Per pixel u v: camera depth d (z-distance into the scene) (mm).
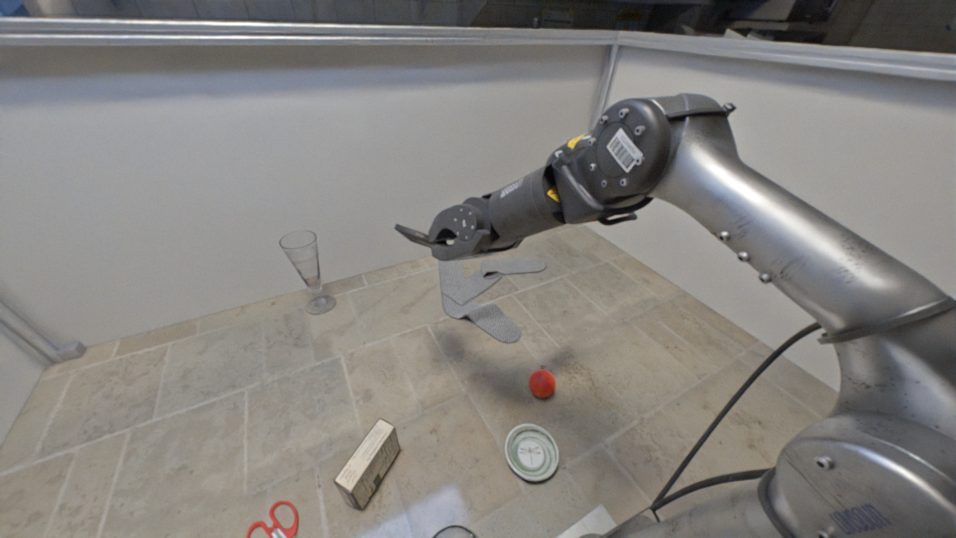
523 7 1638
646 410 680
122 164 614
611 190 245
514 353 784
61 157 573
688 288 972
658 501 398
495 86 869
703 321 887
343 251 930
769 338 819
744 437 642
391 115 788
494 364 757
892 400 158
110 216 648
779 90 680
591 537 490
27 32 473
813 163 664
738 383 738
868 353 154
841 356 171
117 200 640
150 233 694
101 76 543
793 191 703
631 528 404
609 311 906
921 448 140
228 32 567
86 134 572
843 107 609
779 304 781
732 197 186
